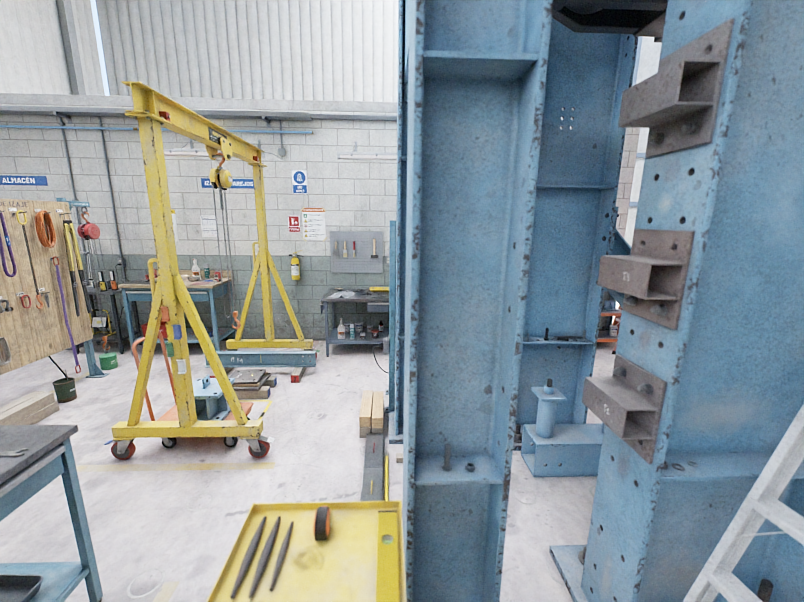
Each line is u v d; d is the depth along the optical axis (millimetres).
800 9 1036
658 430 1189
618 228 4926
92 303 4723
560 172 2557
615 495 1411
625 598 1351
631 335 1321
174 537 1938
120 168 4532
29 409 2938
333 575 860
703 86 1002
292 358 3981
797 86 1081
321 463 2538
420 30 892
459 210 1124
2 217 2860
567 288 2745
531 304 2762
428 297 1182
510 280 1126
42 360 4301
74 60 7663
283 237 4788
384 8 8641
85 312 3733
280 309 4999
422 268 1160
